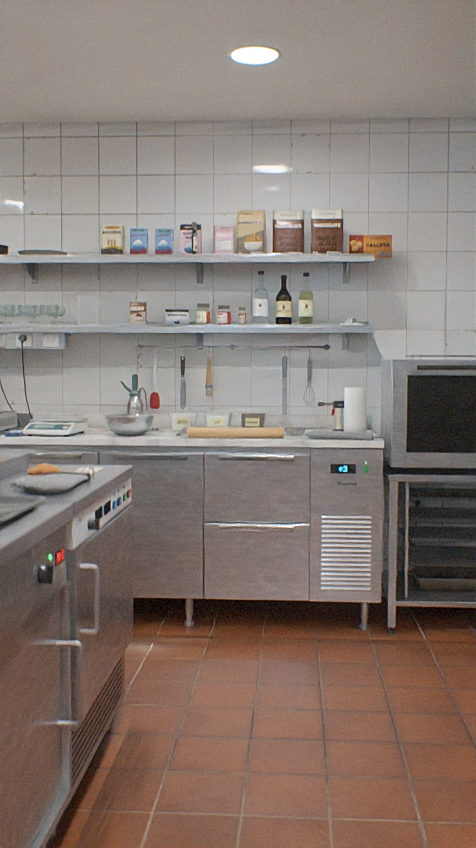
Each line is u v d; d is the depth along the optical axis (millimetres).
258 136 4703
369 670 3651
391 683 3504
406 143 4656
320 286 4725
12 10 3252
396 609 4559
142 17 3313
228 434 4159
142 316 4599
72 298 4812
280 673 3612
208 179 4732
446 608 4582
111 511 2729
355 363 4735
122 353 4811
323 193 4697
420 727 3081
